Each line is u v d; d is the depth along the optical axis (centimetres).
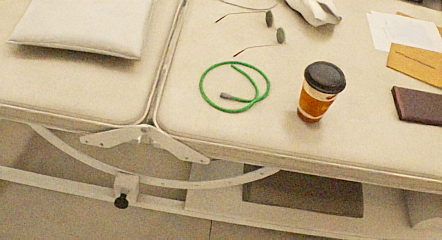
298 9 109.1
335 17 104.2
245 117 84.8
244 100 86.6
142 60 91.7
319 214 120.1
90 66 87.3
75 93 82.5
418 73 102.5
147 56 92.9
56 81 83.5
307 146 83.1
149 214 135.1
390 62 103.5
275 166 85.8
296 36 104.8
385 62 103.8
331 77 79.0
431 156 85.8
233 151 83.7
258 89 88.8
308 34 106.2
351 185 124.6
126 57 85.7
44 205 130.8
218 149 83.7
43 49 88.5
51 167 140.5
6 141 144.2
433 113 91.6
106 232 128.5
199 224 135.5
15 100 80.4
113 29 86.0
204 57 94.7
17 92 80.7
